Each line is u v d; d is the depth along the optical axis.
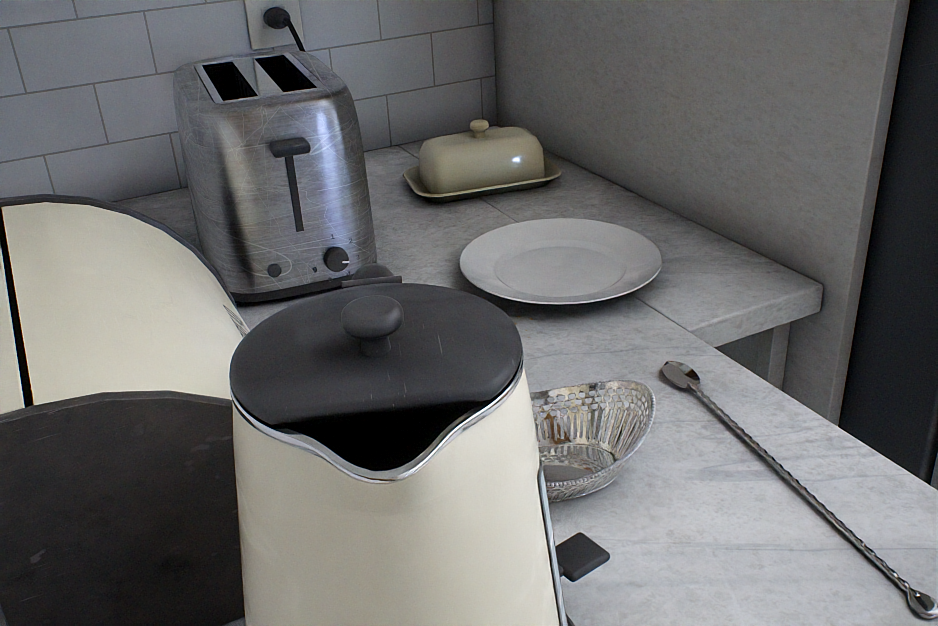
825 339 0.890
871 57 0.761
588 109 1.156
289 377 0.345
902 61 0.765
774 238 0.917
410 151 1.296
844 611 0.517
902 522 0.578
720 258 0.932
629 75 1.062
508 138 1.123
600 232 0.970
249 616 0.396
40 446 0.436
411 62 1.283
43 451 0.438
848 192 0.819
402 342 0.360
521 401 0.363
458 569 0.349
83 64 1.094
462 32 1.300
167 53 1.132
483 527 0.351
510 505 0.360
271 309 0.884
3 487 0.436
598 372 0.752
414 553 0.337
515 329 0.377
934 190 0.769
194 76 0.935
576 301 0.828
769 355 0.932
